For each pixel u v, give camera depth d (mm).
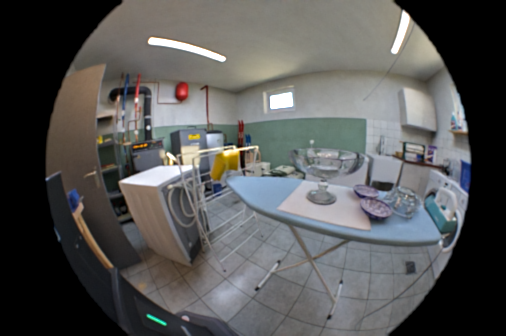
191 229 1008
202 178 2221
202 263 929
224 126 3181
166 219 717
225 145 2964
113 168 1049
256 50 1396
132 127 1432
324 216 352
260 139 3157
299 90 2284
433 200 147
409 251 461
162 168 1155
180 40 859
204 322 273
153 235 801
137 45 553
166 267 773
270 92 2805
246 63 1777
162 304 376
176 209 842
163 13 323
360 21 394
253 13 655
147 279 547
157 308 111
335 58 1340
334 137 2117
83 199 301
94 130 390
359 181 1490
